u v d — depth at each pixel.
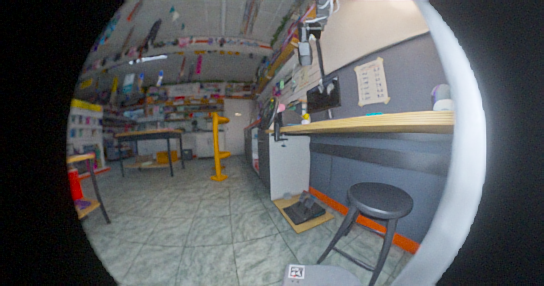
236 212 0.958
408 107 0.398
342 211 0.864
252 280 0.360
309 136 1.231
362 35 0.516
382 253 0.235
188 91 3.378
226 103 3.975
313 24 0.306
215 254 0.488
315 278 0.274
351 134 0.754
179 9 0.785
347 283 0.220
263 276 0.387
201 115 3.673
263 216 0.921
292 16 1.073
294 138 1.214
